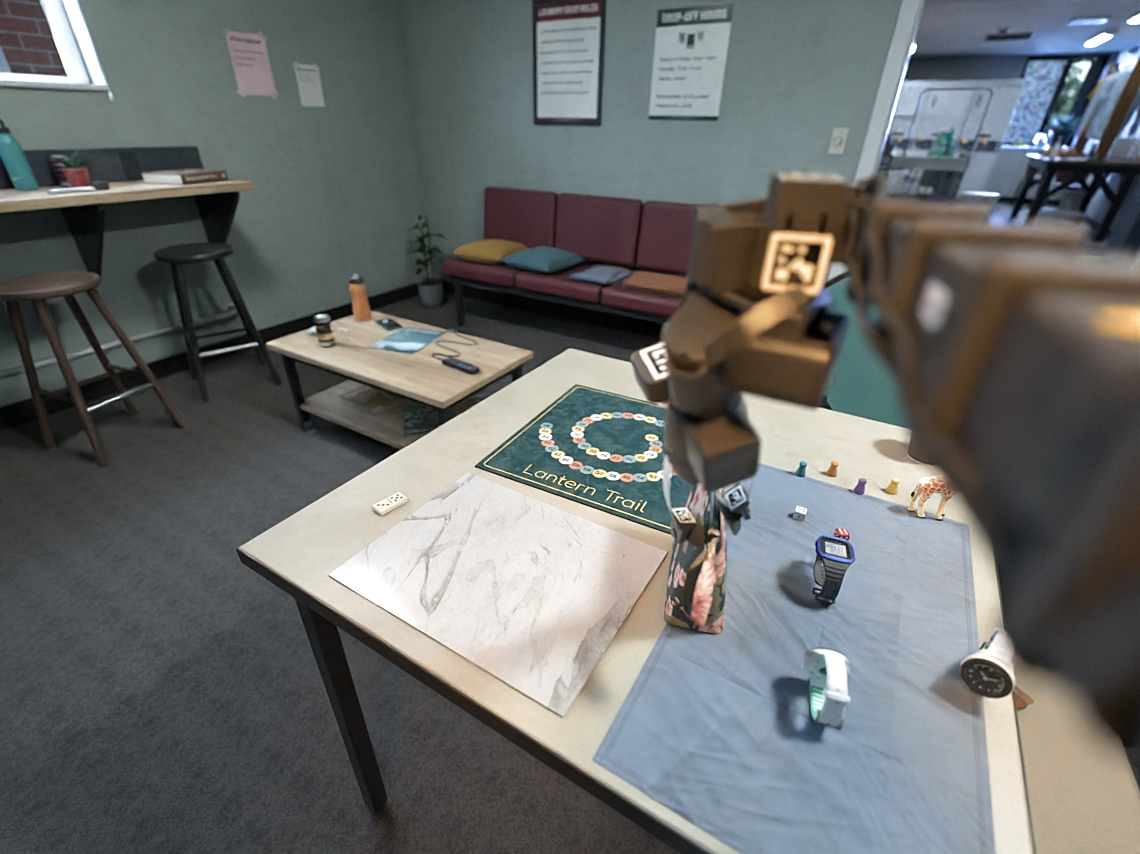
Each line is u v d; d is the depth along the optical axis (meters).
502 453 0.941
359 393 2.469
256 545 0.735
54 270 2.428
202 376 2.640
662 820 0.453
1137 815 0.677
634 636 0.613
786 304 0.274
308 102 3.190
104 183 2.210
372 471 0.893
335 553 0.723
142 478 2.113
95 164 2.415
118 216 2.572
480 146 3.675
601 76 3.054
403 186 3.948
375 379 1.938
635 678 0.567
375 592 0.661
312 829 1.079
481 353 2.165
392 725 1.266
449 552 0.724
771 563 0.717
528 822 1.094
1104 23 6.863
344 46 3.283
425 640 0.605
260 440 2.373
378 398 2.428
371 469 0.898
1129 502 0.072
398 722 1.272
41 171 2.273
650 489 0.854
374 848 1.052
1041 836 0.656
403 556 0.716
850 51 2.451
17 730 1.244
